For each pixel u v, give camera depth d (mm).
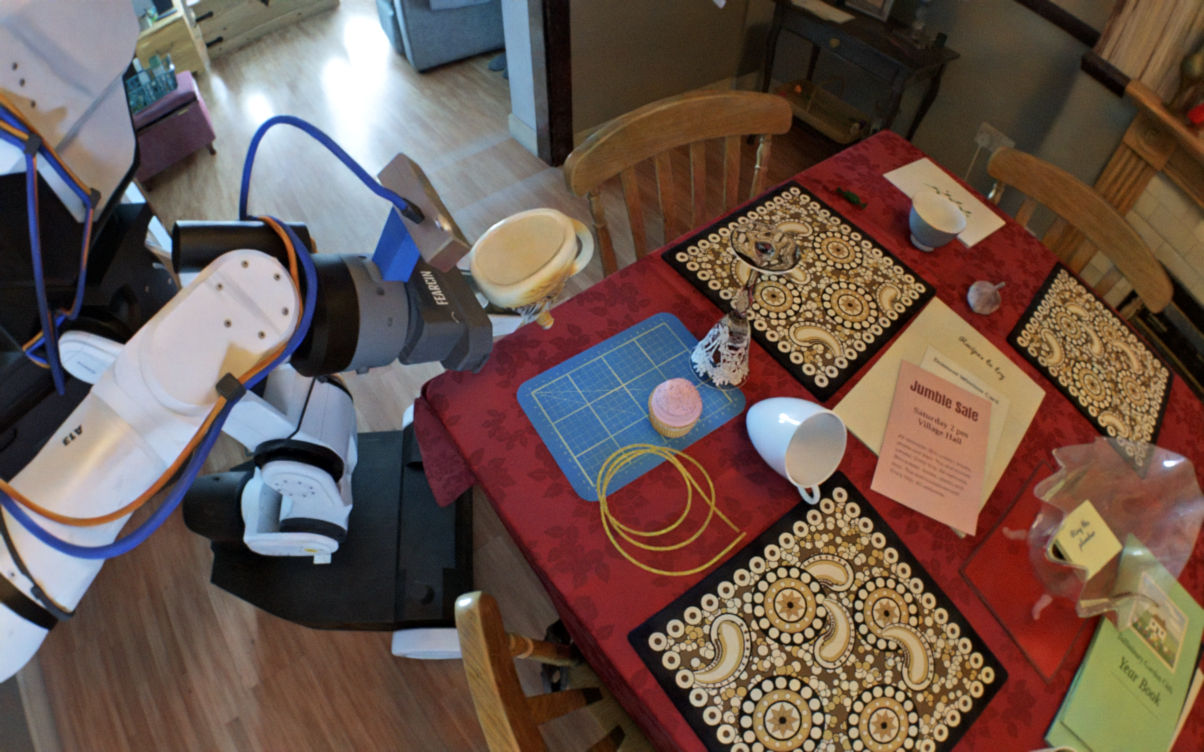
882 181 919
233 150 2278
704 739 462
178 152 2103
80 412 228
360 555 1122
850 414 652
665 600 541
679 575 555
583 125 2035
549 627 792
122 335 484
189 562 1247
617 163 867
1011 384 676
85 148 332
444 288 441
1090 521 496
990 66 1489
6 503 172
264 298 290
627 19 1770
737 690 487
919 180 927
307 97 2510
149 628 1137
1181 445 615
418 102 2406
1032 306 758
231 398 256
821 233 828
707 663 502
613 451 629
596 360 696
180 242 284
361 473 1227
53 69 257
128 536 196
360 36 2917
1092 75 978
